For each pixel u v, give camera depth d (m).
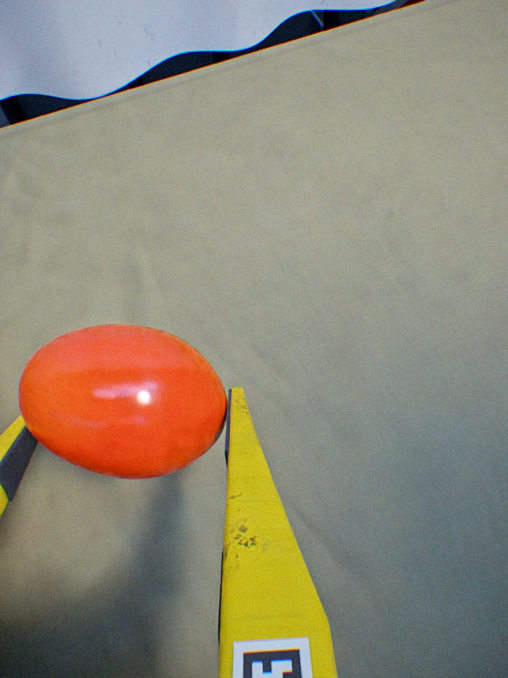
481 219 0.306
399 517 0.229
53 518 0.238
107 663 0.209
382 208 0.314
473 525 0.225
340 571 0.220
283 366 0.268
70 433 0.134
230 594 0.092
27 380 0.140
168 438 0.137
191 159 0.344
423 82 0.367
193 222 0.318
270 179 0.331
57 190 0.338
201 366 0.150
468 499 0.231
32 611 0.220
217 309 0.287
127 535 0.232
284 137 0.349
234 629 0.086
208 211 0.321
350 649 0.206
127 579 0.223
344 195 0.321
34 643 0.214
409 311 0.279
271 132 0.352
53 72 0.363
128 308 0.290
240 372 0.267
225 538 0.106
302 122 0.355
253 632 0.085
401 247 0.299
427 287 0.285
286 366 0.267
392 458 0.242
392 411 0.252
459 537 0.224
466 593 0.213
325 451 0.245
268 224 0.314
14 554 0.231
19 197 0.337
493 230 0.301
